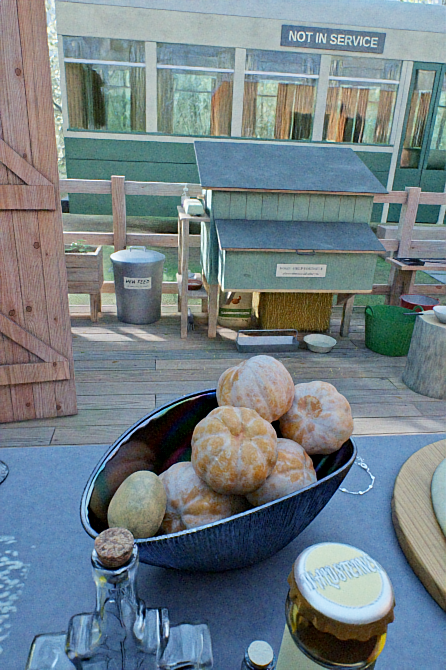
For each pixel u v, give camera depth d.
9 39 1.648
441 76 5.601
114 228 3.562
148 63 5.177
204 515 0.360
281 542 0.366
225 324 3.471
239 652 0.328
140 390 2.522
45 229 1.910
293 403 0.417
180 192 3.546
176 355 2.959
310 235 2.860
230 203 2.913
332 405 0.406
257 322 3.530
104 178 5.564
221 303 3.417
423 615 0.360
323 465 0.447
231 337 3.275
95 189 3.466
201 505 0.360
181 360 2.892
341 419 0.403
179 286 3.306
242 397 0.389
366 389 2.650
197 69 5.265
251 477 0.338
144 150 5.502
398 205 6.125
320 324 3.403
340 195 2.977
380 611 0.105
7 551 0.397
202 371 2.766
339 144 5.741
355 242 2.838
